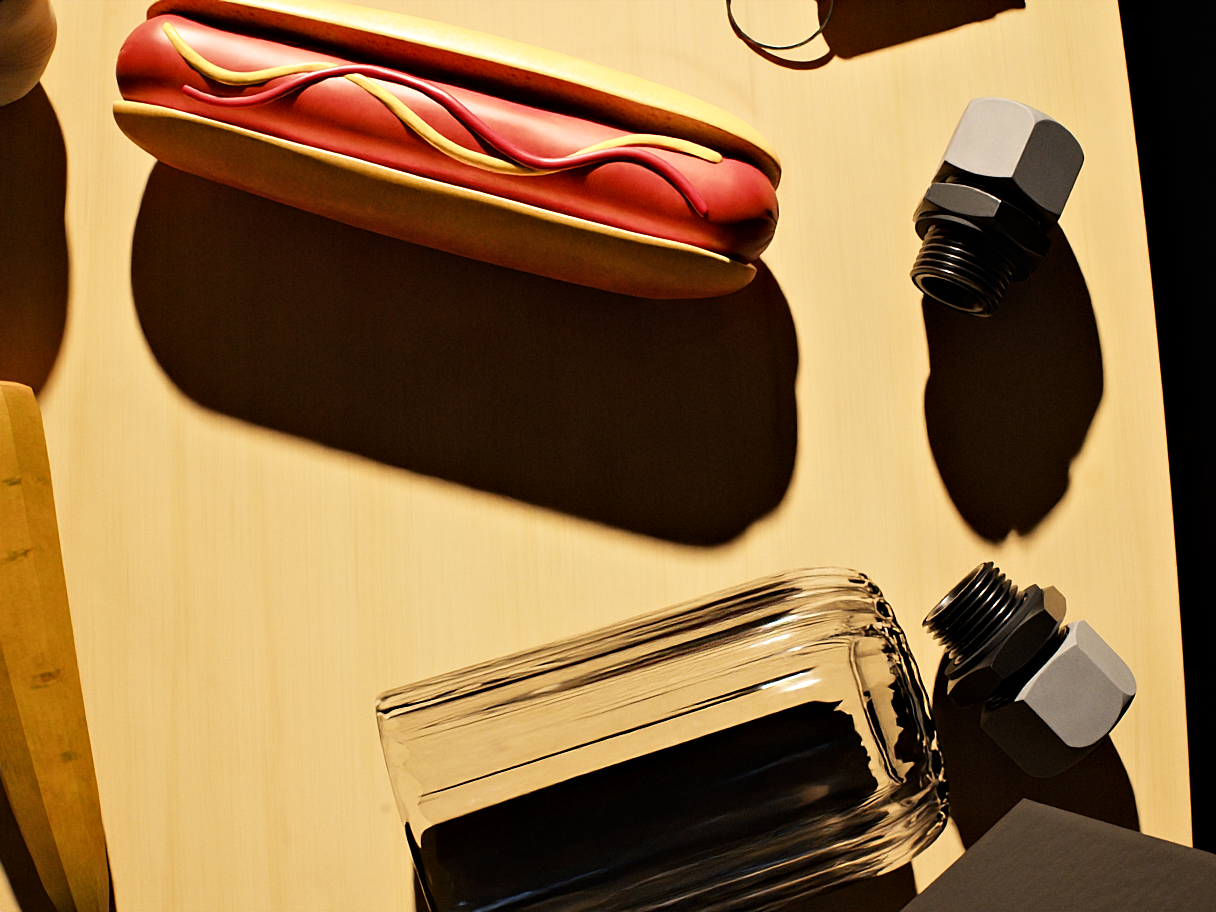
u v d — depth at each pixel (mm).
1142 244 434
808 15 440
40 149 430
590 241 400
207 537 419
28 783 390
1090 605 422
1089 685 391
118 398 423
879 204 434
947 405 427
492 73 408
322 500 421
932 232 412
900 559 422
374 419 424
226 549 419
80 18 435
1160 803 416
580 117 407
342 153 406
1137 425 428
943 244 408
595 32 438
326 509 420
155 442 421
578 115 408
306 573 418
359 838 411
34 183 429
